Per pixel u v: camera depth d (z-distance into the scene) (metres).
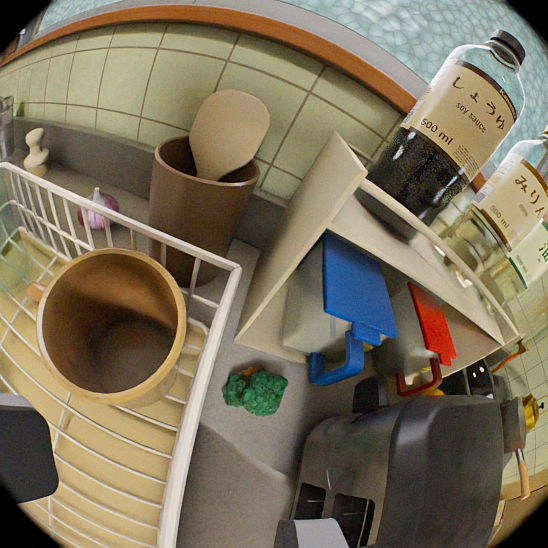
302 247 0.113
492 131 0.063
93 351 0.114
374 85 0.140
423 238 0.185
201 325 0.184
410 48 0.140
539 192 0.072
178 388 0.156
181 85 0.172
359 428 0.120
